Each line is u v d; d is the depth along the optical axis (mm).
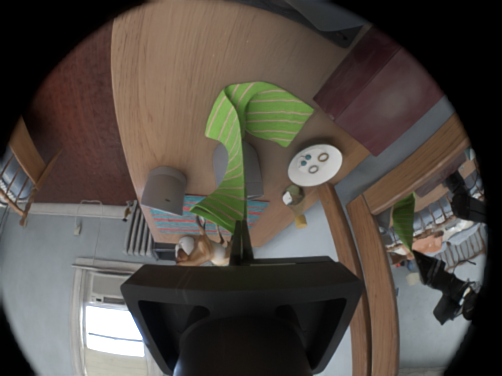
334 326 61
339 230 293
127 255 1497
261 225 530
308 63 123
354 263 256
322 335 71
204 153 256
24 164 405
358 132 148
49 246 1142
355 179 313
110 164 1100
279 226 547
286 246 579
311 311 72
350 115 130
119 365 1024
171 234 544
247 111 187
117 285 1265
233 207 177
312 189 365
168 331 77
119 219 1610
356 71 97
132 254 1426
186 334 60
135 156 236
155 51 98
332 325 63
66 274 1145
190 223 473
